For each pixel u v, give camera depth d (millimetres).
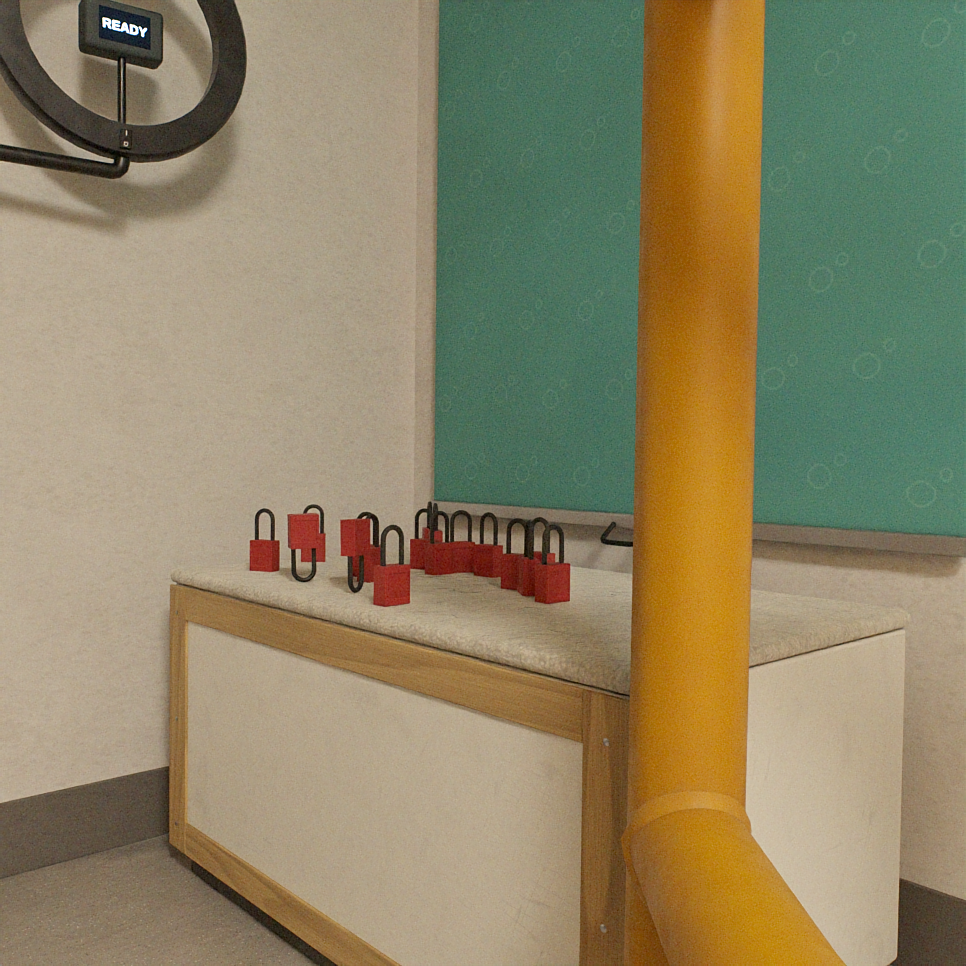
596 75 1480
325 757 1095
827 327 1202
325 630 1084
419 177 1845
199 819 1338
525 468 1607
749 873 509
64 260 1413
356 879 1051
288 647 1145
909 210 1124
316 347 1711
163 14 1502
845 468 1187
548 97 1557
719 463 609
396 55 1810
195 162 1546
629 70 1432
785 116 1242
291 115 1662
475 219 1693
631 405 1437
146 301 1498
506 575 1211
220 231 1579
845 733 1000
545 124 1563
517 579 1185
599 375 1483
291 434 1682
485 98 1670
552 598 1099
